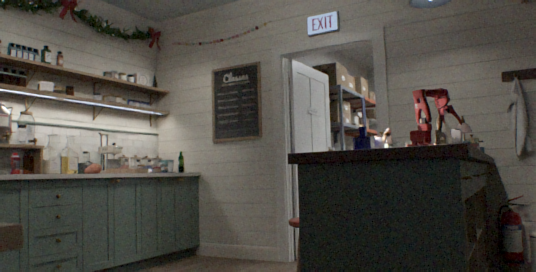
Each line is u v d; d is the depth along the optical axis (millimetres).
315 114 4870
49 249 3198
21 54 3654
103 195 3679
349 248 1490
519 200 3306
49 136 3707
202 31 4902
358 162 1493
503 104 3398
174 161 4989
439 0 3154
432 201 1369
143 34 4885
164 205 4309
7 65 3616
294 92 4477
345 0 4092
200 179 4794
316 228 1553
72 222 3388
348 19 4068
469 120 3513
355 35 4009
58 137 3976
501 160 3383
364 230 1469
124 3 4561
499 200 3373
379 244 1442
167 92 5045
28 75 3773
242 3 4613
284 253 4232
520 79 3335
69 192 3383
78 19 4275
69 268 3342
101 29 4433
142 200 4056
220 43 4769
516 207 3313
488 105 3451
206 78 4834
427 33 3712
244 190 4511
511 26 3398
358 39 3993
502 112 3401
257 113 4475
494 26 3459
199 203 4782
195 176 4762
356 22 4028
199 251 4746
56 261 3249
